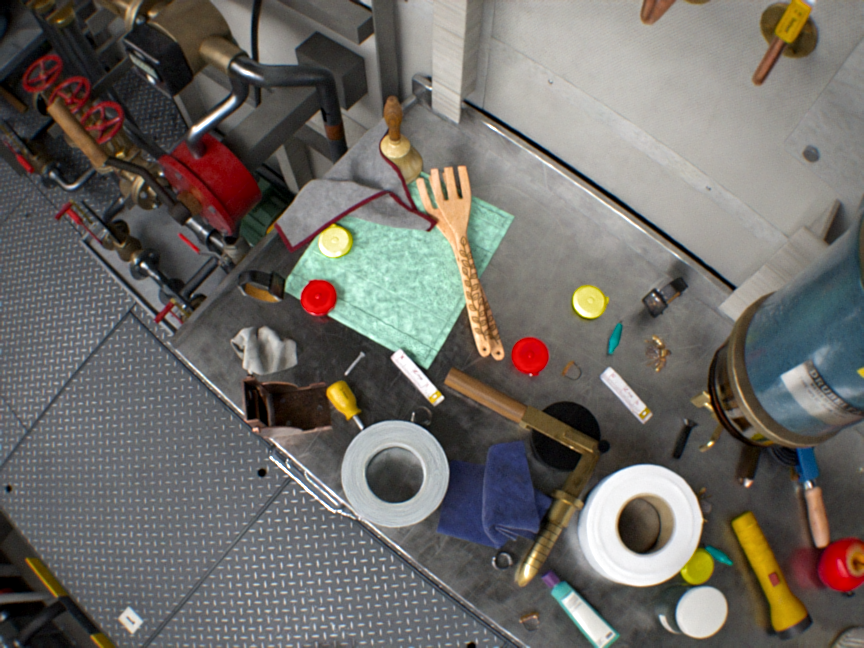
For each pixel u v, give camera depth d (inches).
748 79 22.96
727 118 25.52
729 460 32.77
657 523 31.77
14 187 78.48
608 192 36.34
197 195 39.35
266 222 65.49
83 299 72.65
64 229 75.94
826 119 21.03
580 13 26.65
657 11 19.89
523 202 37.95
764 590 29.53
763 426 20.61
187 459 66.44
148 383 69.22
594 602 30.49
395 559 63.13
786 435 20.45
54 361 70.04
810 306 16.57
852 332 14.58
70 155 79.85
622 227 35.89
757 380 20.08
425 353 34.76
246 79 32.61
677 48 24.44
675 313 35.61
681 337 35.14
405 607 61.49
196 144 36.82
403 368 34.07
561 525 30.96
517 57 32.03
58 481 65.31
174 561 62.76
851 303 14.42
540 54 30.82
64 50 63.37
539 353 34.27
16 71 81.39
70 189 71.38
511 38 31.25
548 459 31.90
